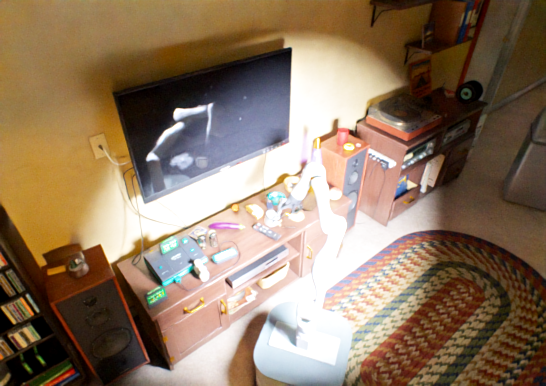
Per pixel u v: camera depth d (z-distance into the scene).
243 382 2.092
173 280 1.938
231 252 2.080
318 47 2.309
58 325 1.920
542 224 3.117
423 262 2.783
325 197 1.775
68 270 1.663
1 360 1.665
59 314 1.612
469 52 3.593
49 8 1.357
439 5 2.808
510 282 2.634
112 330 1.853
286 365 1.856
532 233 3.032
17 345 1.688
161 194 1.933
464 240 2.963
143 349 2.061
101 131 1.700
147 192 1.871
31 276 1.830
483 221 3.145
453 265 2.764
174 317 1.886
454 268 2.735
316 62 2.362
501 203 3.334
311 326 1.794
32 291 1.597
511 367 2.155
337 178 2.571
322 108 2.622
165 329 1.893
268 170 2.578
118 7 1.497
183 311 1.909
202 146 1.951
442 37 2.885
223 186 2.375
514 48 4.286
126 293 2.291
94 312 1.727
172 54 1.736
